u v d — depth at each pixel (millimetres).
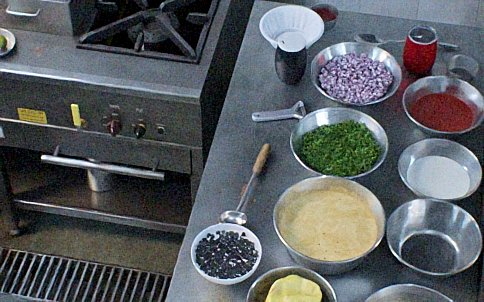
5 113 2986
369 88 2660
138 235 3455
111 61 2860
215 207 2439
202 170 2996
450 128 2592
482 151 2563
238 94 2709
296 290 2227
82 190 3372
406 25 2903
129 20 2943
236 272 2241
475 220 2409
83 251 3409
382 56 2737
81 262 3384
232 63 3261
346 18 2925
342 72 2710
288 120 2641
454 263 2320
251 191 2473
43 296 3399
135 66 2846
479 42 2851
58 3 2851
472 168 2475
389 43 2849
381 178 2501
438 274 2202
